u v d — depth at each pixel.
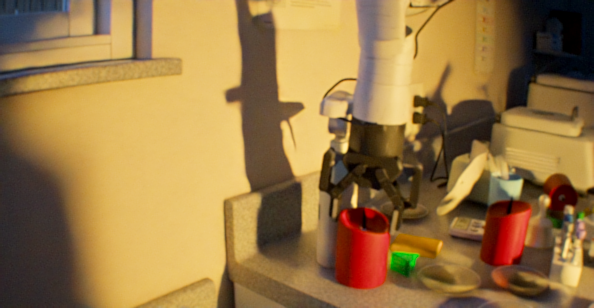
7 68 0.475
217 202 0.730
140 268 0.634
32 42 0.495
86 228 0.558
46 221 0.511
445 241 0.835
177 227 0.676
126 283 0.618
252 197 0.759
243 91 0.730
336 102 0.604
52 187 0.512
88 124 0.538
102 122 0.553
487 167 0.985
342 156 0.659
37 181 0.494
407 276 0.707
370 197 1.042
